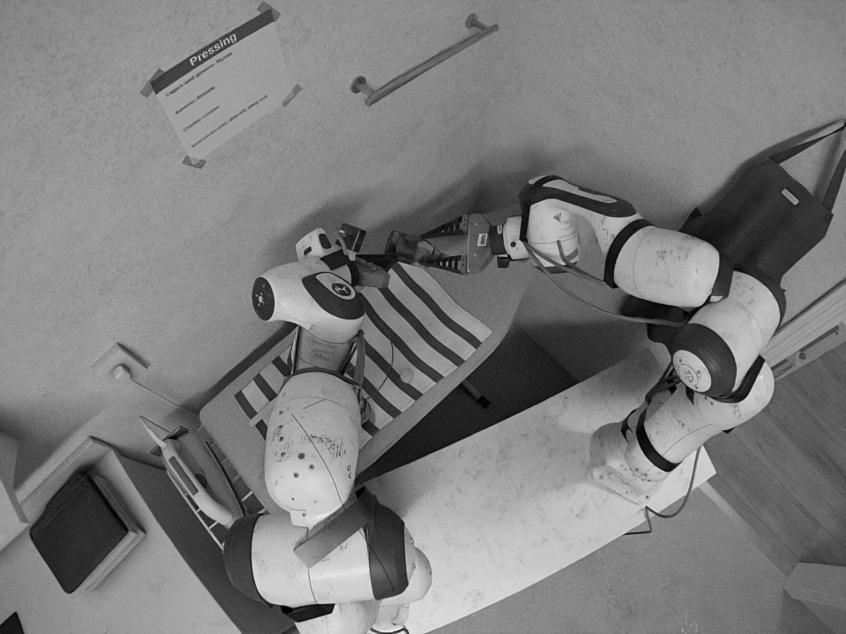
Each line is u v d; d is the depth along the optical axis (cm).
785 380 204.9
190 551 111.8
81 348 86.3
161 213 81.3
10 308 66.9
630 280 72.7
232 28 65.4
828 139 66.0
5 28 42.6
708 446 195.4
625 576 176.4
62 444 98.5
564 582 177.1
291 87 82.6
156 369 109.6
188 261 94.8
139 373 102.0
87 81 54.1
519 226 103.0
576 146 120.8
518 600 175.2
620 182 117.1
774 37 62.7
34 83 48.6
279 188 100.1
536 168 139.4
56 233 66.2
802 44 60.1
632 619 168.9
